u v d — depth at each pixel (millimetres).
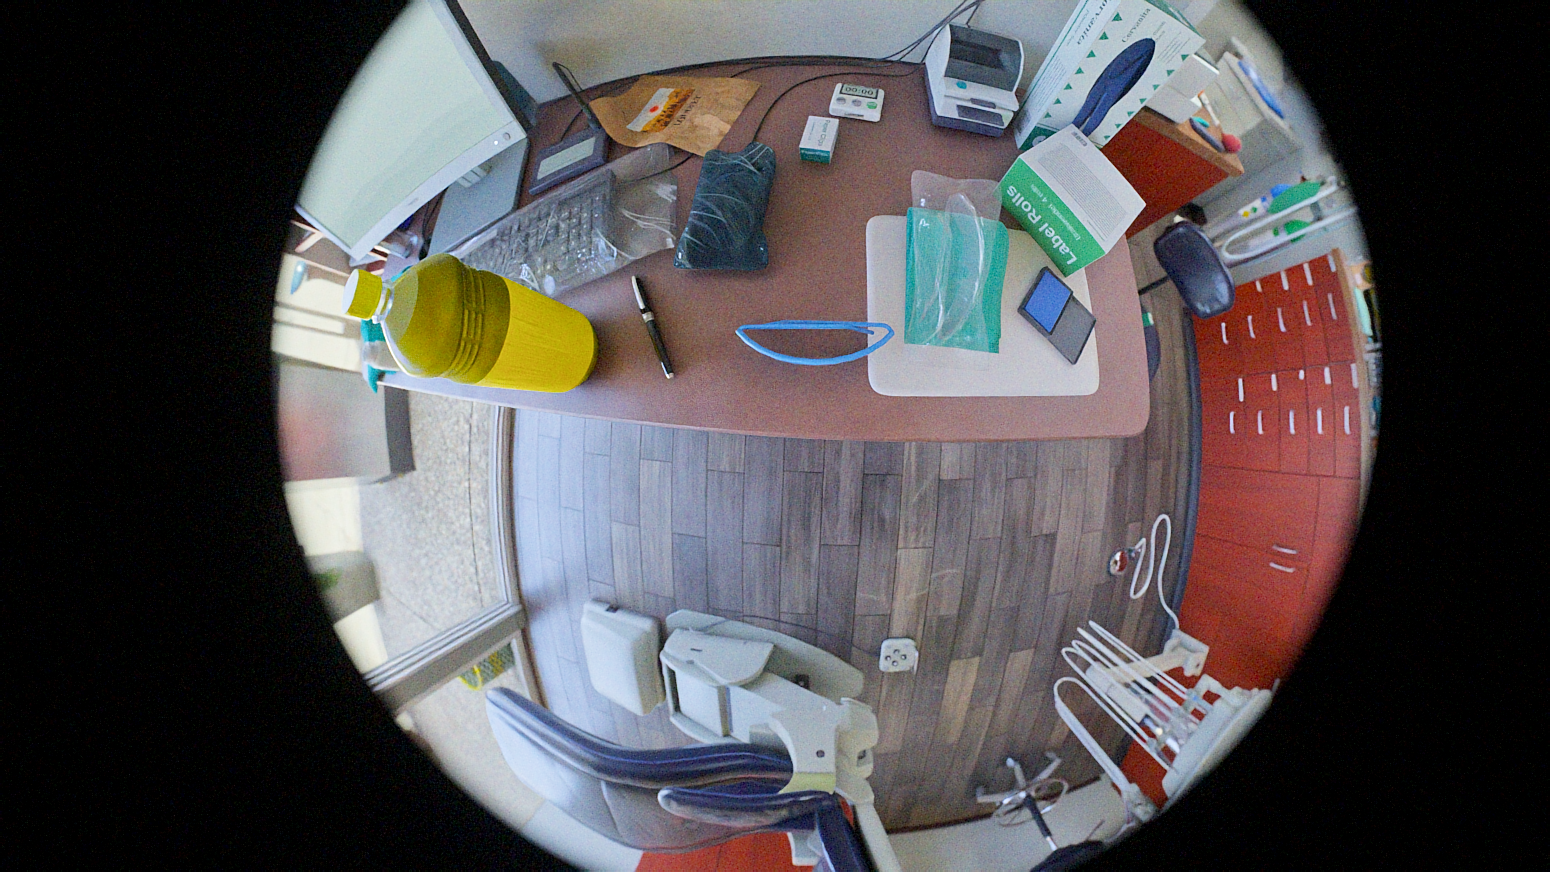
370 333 283
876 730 675
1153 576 1054
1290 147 553
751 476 1137
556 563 1065
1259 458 725
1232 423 887
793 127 366
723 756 492
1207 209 1219
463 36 129
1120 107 246
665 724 957
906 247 340
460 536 1054
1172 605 1020
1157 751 329
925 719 979
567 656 992
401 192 217
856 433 315
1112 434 314
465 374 168
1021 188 309
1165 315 1241
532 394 317
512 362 201
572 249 319
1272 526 597
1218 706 318
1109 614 1035
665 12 290
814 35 352
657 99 378
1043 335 327
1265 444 705
